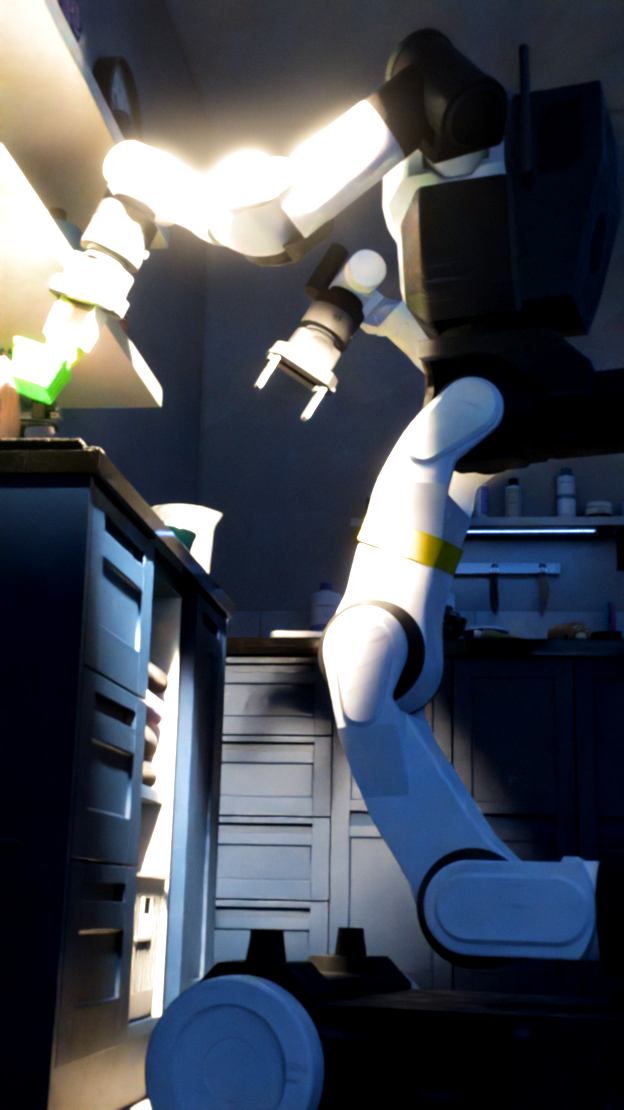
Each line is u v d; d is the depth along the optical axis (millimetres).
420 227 2061
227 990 1728
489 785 3533
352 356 4447
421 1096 1699
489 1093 1678
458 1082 1690
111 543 1909
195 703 2428
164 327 3999
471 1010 1738
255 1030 1726
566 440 2015
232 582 4333
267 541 4349
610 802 3493
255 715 3635
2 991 1687
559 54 4235
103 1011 1877
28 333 2471
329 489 4362
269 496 4379
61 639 1771
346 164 1947
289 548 4336
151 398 2769
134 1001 2151
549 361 2015
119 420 3522
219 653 2635
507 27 4113
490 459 2050
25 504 1814
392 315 2555
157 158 2113
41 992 1682
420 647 1983
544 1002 1948
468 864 1872
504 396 2022
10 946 1697
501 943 1834
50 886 1707
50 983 1683
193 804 2412
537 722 3553
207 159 4606
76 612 1776
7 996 1685
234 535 4364
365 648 1966
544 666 3575
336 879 3519
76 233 2589
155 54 3930
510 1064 1677
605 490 4266
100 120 2433
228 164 4634
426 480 2014
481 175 2036
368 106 1953
